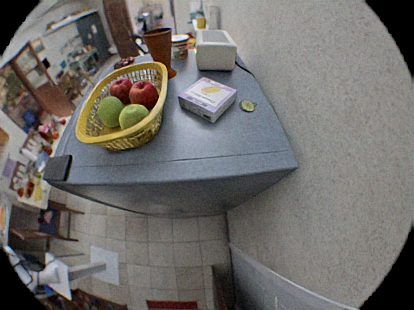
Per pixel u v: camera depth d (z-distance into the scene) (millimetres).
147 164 252
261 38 368
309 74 223
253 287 590
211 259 1252
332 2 82
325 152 217
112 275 1063
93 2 2089
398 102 55
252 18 374
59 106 2109
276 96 376
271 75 377
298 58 240
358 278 76
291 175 343
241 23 479
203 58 361
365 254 87
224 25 728
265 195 512
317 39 164
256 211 604
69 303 474
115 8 1455
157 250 1293
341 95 157
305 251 247
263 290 458
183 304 956
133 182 235
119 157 259
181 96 297
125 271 1125
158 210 632
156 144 273
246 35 470
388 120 77
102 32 3124
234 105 327
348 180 159
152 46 288
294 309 205
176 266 1207
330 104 188
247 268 725
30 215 879
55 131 1198
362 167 130
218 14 800
